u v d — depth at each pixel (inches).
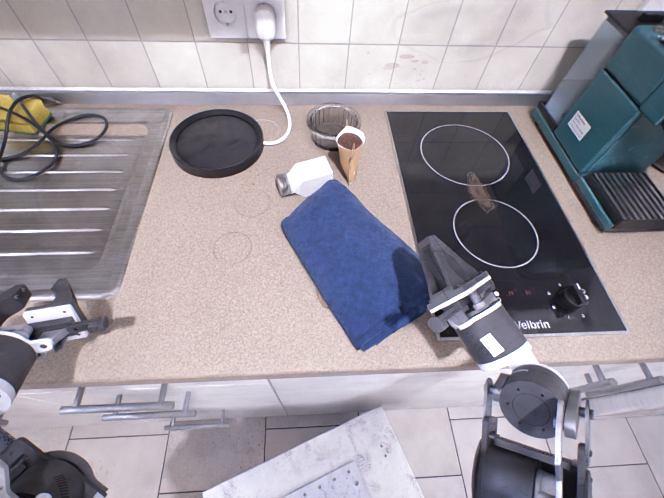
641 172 24.08
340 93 29.04
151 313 18.77
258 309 19.14
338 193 20.55
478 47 26.37
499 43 26.19
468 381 27.21
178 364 17.36
